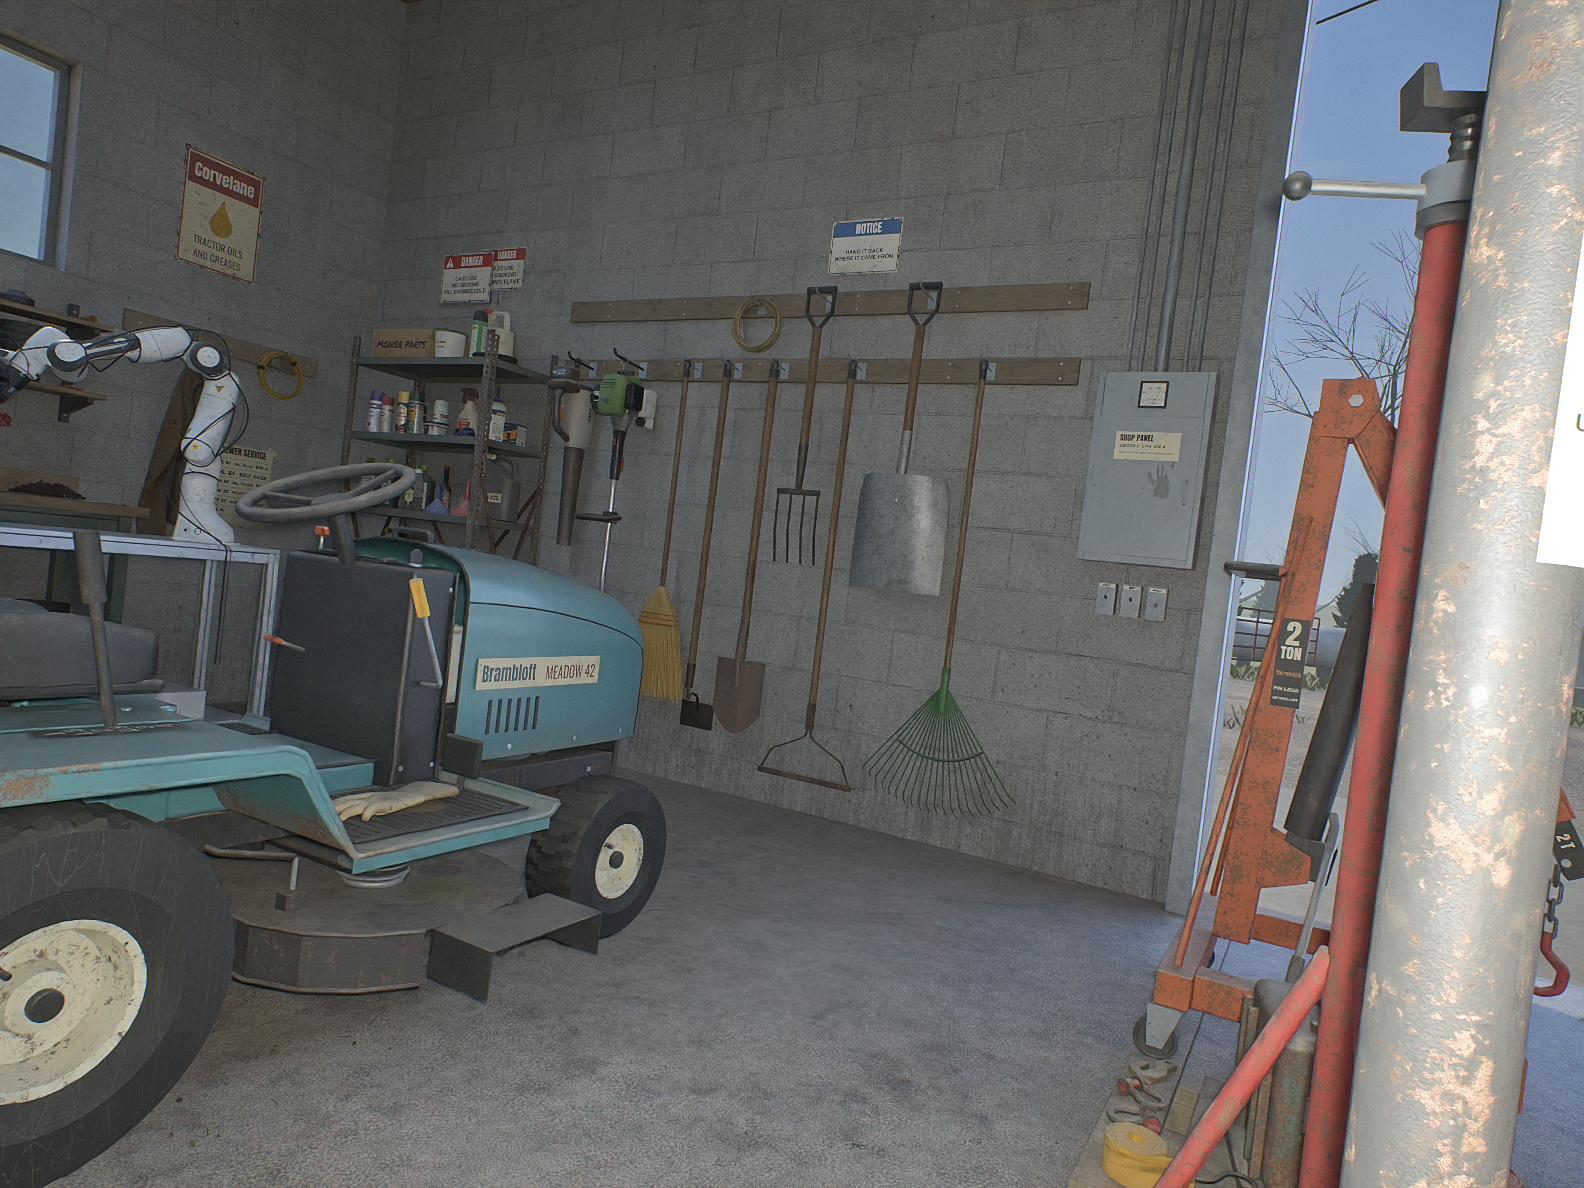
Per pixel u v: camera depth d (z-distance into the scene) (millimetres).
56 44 3854
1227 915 2290
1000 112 3582
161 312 4282
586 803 2298
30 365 3261
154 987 1399
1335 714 2196
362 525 5170
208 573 3868
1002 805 3492
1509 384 330
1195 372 3139
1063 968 2538
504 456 4512
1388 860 354
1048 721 3426
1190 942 2240
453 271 4874
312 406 4934
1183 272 3262
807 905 2787
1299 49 3044
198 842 1781
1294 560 2208
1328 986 934
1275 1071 1420
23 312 3736
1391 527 919
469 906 1910
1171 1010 2053
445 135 4966
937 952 2544
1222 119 3222
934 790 3615
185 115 4279
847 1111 1734
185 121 4281
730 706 3922
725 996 2137
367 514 5154
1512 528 328
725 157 4151
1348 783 6486
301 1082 1631
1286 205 3165
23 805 1328
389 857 1697
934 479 3535
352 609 2145
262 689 3703
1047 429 3460
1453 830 333
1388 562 918
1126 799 3293
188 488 3575
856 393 3821
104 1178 1353
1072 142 3453
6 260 3790
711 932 2498
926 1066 1931
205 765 1400
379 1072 1686
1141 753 3275
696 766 4119
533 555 4538
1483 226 343
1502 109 341
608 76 4470
